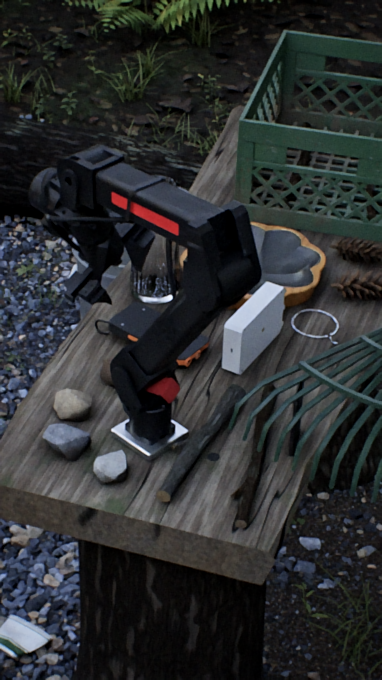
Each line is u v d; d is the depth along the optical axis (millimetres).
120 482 1968
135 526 1919
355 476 1631
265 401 1705
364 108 2791
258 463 1985
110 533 1943
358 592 2730
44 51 4528
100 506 1928
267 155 2458
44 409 2092
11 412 3134
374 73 4578
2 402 3140
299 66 2772
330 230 2513
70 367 2177
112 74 4457
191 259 1739
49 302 3474
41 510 1959
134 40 4731
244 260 1769
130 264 2417
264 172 2669
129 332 2200
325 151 2425
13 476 1971
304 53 2754
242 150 2463
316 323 2295
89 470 1986
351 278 2331
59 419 2075
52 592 2695
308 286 2315
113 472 1951
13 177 3648
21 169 3638
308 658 2590
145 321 2231
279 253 2430
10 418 3116
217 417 2054
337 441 2937
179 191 1792
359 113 2799
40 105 4283
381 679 2557
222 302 1757
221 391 2142
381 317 2315
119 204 1824
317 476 2945
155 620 2070
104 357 2201
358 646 2623
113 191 1820
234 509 1932
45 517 1965
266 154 2457
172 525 1902
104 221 1890
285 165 2461
